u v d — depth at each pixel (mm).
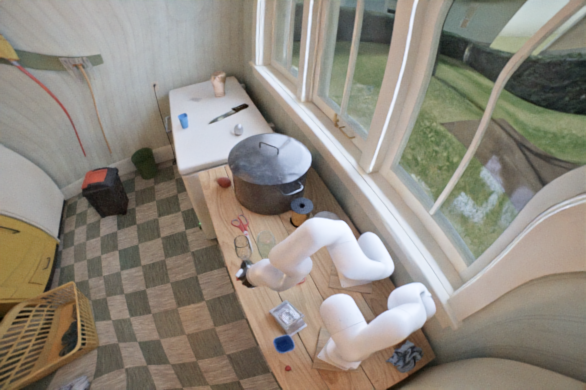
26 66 1340
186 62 1995
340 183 1298
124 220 2195
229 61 2180
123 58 1584
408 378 873
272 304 982
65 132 1745
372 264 687
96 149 2161
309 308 978
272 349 863
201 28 1760
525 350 467
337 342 494
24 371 1217
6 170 1527
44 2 1214
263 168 1083
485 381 458
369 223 1157
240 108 1841
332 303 533
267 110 2004
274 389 1394
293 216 1178
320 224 666
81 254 1878
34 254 1506
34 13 1231
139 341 1486
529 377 426
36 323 1321
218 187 1352
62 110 1590
